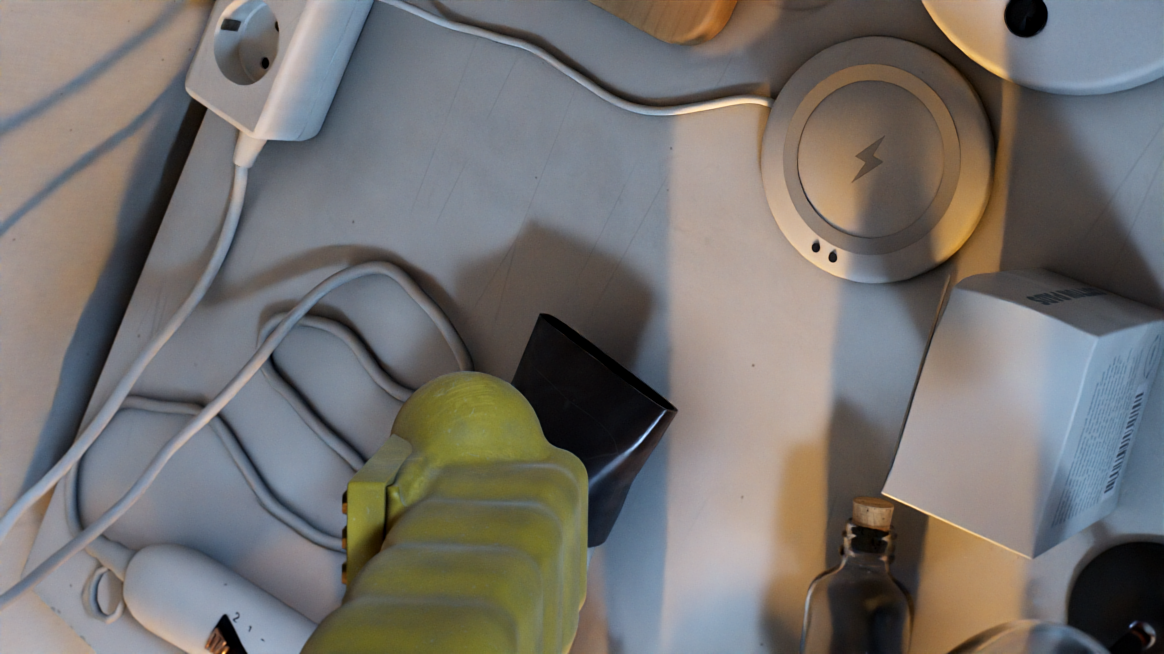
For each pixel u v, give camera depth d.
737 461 0.656
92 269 0.838
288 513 0.760
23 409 0.843
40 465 0.872
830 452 0.637
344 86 0.765
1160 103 0.584
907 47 0.623
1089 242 0.593
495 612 0.195
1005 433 0.506
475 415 0.260
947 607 0.610
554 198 0.705
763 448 0.650
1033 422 0.502
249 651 0.715
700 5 0.659
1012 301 0.508
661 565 0.669
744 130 0.663
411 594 0.201
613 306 0.688
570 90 0.705
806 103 0.641
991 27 0.600
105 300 0.855
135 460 0.815
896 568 0.621
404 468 0.246
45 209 0.795
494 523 0.226
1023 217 0.606
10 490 0.862
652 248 0.681
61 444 0.877
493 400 0.263
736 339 0.659
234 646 0.720
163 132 0.835
